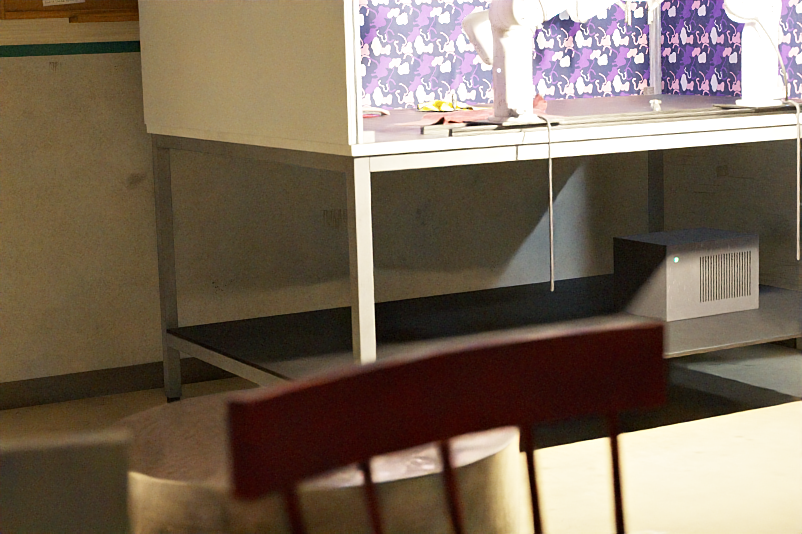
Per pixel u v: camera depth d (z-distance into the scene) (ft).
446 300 17.013
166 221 15.755
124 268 16.464
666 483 12.745
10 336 15.949
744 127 13.938
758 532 11.456
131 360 16.610
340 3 11.935
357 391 3.813
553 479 12.960
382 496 8.559
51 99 15.894
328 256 17.613
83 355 16.346
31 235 15.944
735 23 17.435
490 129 12.686
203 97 14.360
